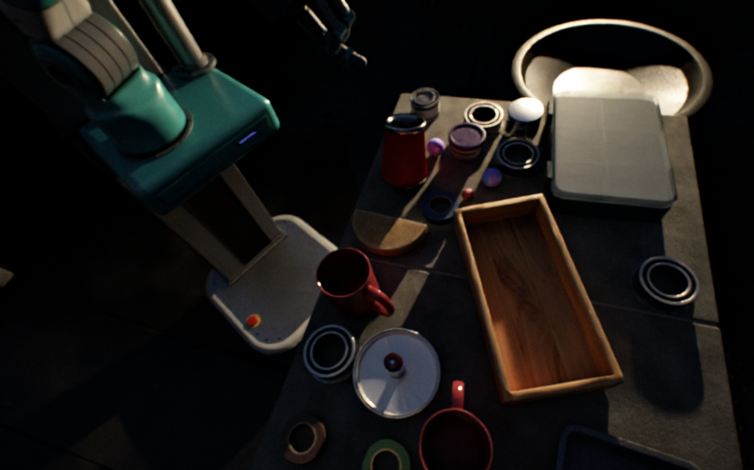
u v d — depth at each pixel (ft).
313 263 4.332
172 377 4.658
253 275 4.346
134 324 5.139
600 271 1.962
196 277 5.404
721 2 7.287
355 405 1.764
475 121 2.532
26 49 2.108
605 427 1.591
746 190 5.049
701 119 5.795
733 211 4.909
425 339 1.822
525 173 2.310
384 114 6.755
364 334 1.942
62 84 1.842
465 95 6.774
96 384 4.731
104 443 4.338
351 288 2.077
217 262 4.008
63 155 7.308
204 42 8.948
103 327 5.157
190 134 2.259
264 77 7.850
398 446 1.597
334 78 7.519
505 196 2.290
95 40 1.766
